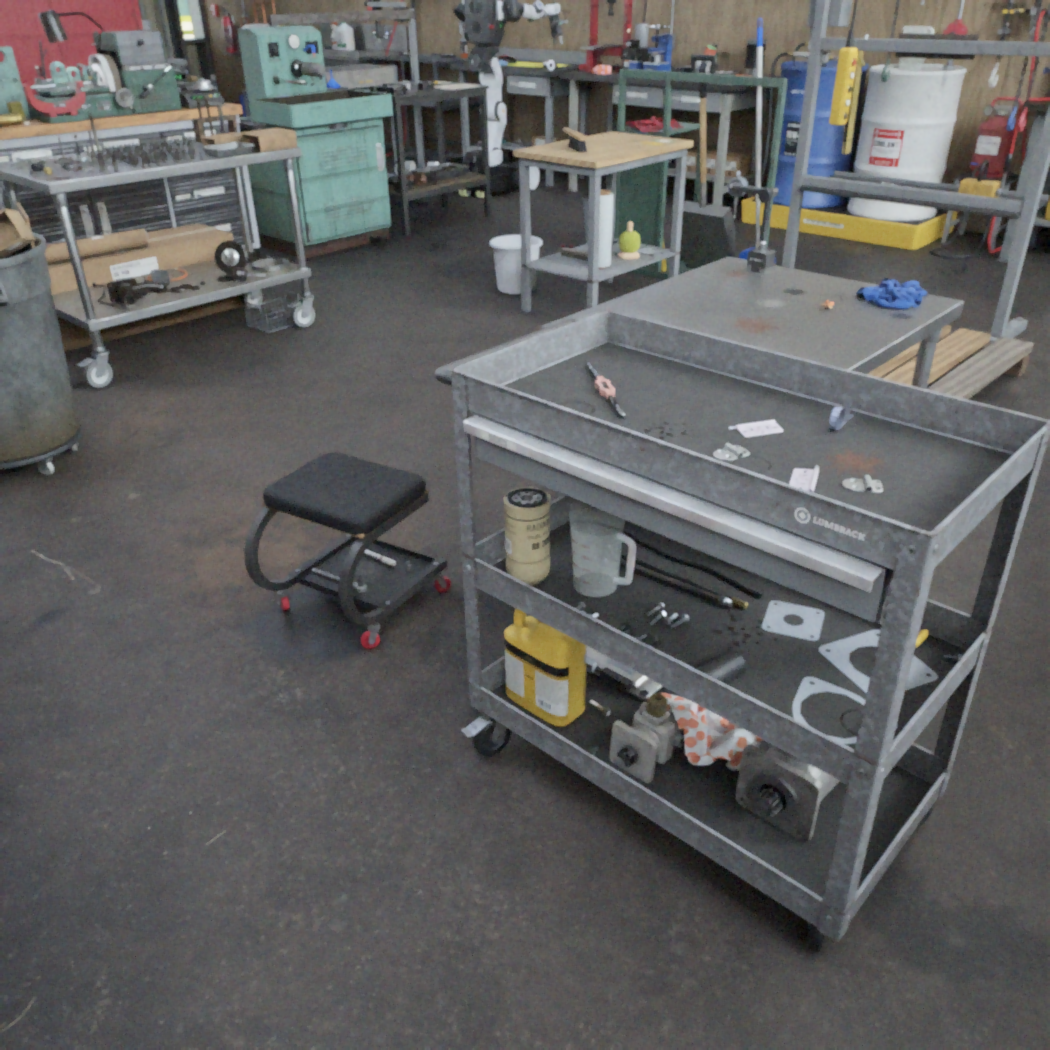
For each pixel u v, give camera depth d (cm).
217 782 216.8
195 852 199.7
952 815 206.6
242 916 186.1
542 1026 166.2
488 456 180.3
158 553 303.0
